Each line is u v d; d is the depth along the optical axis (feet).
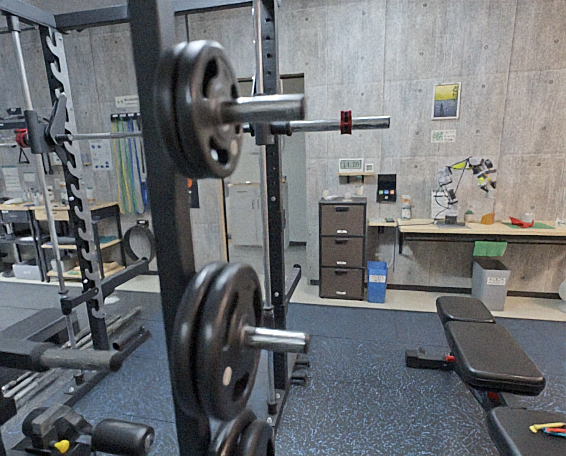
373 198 10.610
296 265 7.730
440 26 9.187
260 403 6.341
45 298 11.311
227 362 2.318
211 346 2.118
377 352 7.784
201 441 2.890
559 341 7.969
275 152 5.341
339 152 10.528
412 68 9.562
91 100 12.029
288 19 9.996
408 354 7.194
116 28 11.231
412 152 10.057
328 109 10.315
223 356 2.246
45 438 3.673
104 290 7.162
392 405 6.181
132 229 12.747
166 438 5.627
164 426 5.875
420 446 5.324
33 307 10.667
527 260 10.013
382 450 5.276
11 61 12.399
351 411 6.075
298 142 15.409
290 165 15.727
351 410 6.098
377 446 5.349
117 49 11.387
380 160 10.310
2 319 9.946
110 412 6.232
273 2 4.860
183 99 1.896
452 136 9.716
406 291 10.951
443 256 10.527
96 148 12.380
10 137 5.977
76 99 12.154
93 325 7.006
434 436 5.498
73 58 11.821
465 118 9.546
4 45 12.315
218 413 2.235
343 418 5.924
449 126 9.682
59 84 5.946
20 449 5.419
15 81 12.552
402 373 7.038
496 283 9.255
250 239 15.948
